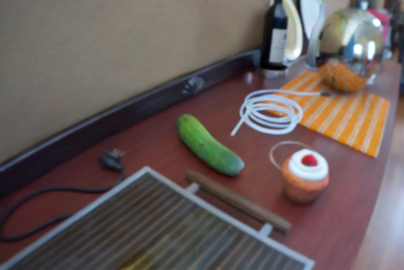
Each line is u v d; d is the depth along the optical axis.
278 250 0.298
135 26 0.509
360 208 0.391
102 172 0.450
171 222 0.330
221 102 0.664
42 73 0.396
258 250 0.298
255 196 0.418
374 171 0.466
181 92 0.652
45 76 0.403
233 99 0.680
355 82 0.665
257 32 0.881
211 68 0.706
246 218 0.382
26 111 0.397
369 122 0.612
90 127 0.484
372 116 0.639
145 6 0.504
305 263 0.279
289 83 0.772
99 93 0.510
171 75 0.651
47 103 0.426
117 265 0.274
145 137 0.537
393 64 1.121
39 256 0.268
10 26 0.316
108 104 0.538
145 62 0.571
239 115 0.617
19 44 0.341
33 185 0.411
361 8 0.596
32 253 0.269
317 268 0.310
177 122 0.518
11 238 0.312
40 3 0.338
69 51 0.421
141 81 0.584
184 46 0.643
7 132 0.379
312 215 0.385
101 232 0.310
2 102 0.354
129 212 0.339
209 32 0.692
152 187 0.378
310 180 0.369
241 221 0.378
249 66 0.857
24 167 0.396
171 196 0.366
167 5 0.546
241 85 0.751
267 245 0.304
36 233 0.333
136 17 0.500
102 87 0.510
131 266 0.275
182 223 0.329
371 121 0.617
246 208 0.357
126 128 0.562
